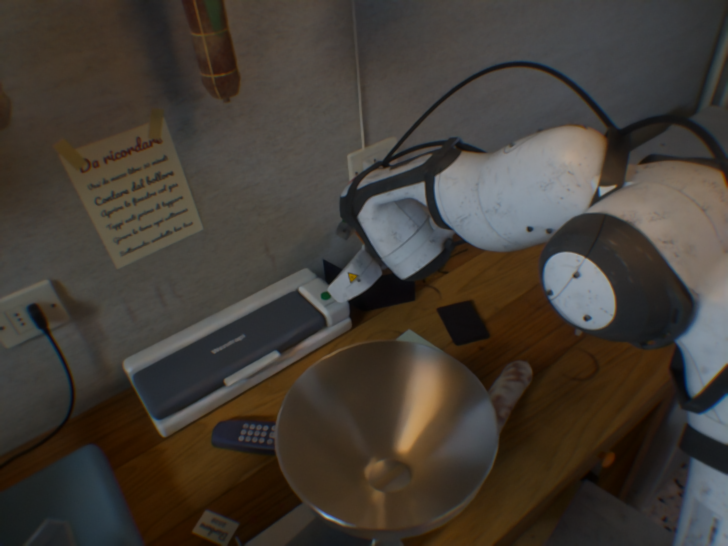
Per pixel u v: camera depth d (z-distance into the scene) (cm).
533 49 120.7
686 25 158.0
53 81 67.1
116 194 78.6
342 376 56.1
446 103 111.9
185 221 87.7
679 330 39.6
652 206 41.5
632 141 171.9
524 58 120.2
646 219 40.6
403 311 105.4
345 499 48.0
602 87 145.8
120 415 90.6
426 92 107.0
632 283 38.7
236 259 97.9
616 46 140.5
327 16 85.9
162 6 70.6
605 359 92.6
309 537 50.9
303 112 91.7
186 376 86.1
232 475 80.5
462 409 52.5
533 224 51.6
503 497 74.9
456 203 58.8
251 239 97.8
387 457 55.9
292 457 49.1
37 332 80.4
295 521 59.1
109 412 91.3
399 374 56.5
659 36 151.5
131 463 83.3
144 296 89.8
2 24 61.3
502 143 130.2
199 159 84.2
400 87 102.2
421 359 55.7
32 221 73.4
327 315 95.8
